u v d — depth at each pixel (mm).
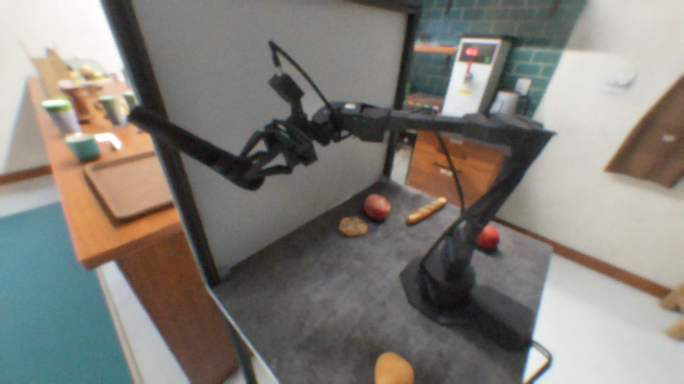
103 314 1361
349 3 635
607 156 1557
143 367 1162
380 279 674
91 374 1125
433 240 818
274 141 475
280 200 727
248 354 836
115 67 2647
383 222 886
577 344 1350
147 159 955
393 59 869
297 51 578
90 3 2356
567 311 1518
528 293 659
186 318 833
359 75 770
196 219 523
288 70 580
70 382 1096
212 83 471
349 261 723
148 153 966
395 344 532
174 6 388
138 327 1315
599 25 1389
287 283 649
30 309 1365
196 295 827
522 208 1987
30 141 2414
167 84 420
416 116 458
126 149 1030
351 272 690
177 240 703
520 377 490
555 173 1763
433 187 1790
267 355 502
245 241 688
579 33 1449
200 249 559
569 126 1624
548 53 1560
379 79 854
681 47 1241
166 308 762
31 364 1147
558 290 1647
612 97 1454
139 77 368
